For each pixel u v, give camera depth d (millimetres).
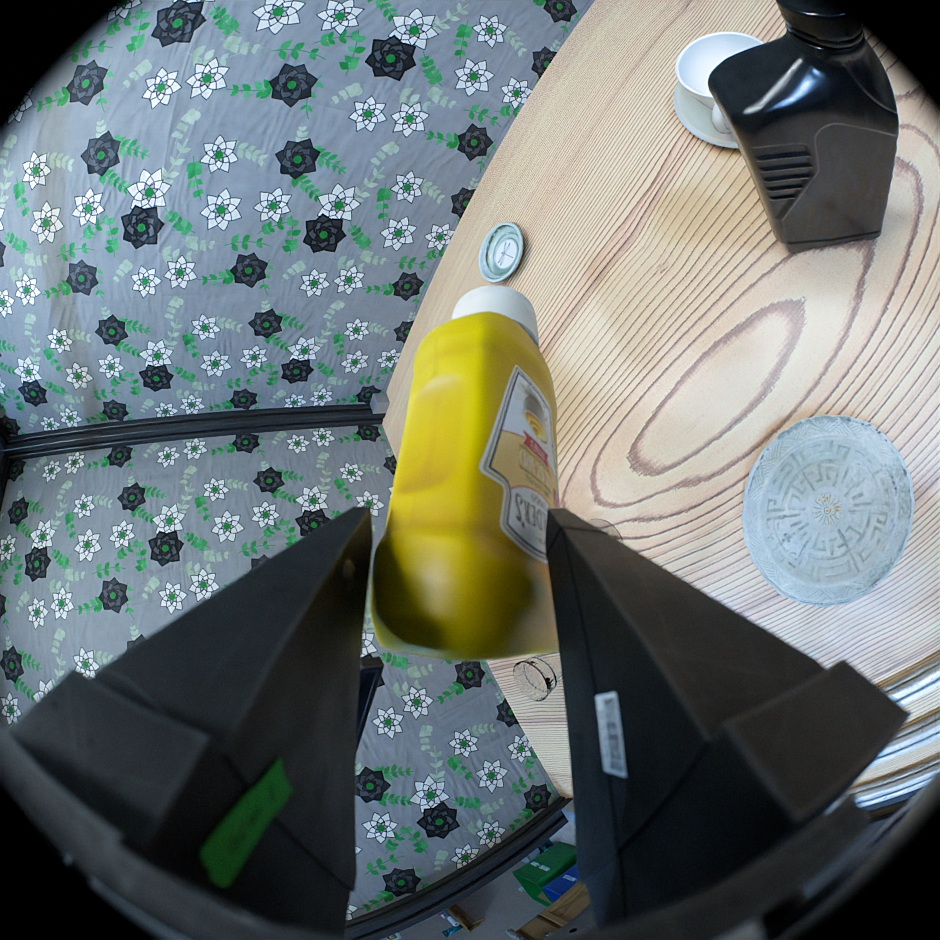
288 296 523
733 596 271
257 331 544
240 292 465
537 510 105
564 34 272
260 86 220
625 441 364
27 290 189
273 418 695
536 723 518
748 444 257
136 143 180
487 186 482
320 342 640
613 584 56
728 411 269
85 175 157
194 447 593
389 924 193
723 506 280
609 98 277
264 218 389
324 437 780
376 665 129
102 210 214
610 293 352
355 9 174
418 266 601
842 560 178
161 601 401
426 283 643
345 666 61
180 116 192
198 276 398
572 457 425
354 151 369
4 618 171
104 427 456
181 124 202
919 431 125
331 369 712
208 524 526
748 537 242
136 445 516
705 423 289
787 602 225
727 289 249
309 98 269
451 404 102
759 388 243
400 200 472
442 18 221
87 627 290
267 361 608
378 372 788
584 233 362
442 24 231
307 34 184
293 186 372
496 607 74
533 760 514
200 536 505
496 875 305
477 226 516
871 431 151
